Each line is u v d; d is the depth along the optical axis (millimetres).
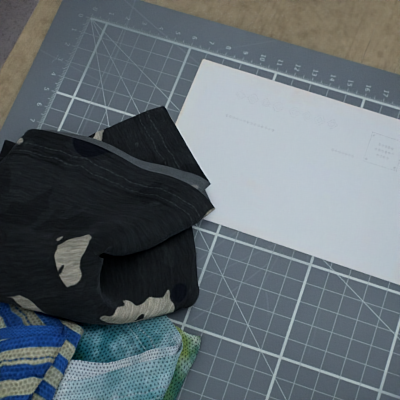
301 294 475
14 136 512
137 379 432
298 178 498
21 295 443
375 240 484
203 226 490
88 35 535
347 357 462
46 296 439
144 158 496
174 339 450
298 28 536
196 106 515
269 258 482
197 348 458
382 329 467
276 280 478
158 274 461
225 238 487
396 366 460
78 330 448
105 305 435
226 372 461
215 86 520
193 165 492
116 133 505
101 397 436
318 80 520
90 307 432
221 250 485
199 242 487
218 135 508
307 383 458
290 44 529
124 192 481
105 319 438
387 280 475
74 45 532
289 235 486
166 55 528
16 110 518
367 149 503
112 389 435
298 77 521
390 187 494
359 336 466
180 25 536
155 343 453
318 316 470
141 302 448
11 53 535
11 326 450
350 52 529
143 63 527
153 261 467
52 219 458
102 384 439
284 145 505
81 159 483
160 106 512
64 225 451
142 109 516
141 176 487
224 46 530
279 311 472
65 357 439
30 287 441
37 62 529
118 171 486
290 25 537
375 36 533
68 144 487
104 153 486
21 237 450
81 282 429
